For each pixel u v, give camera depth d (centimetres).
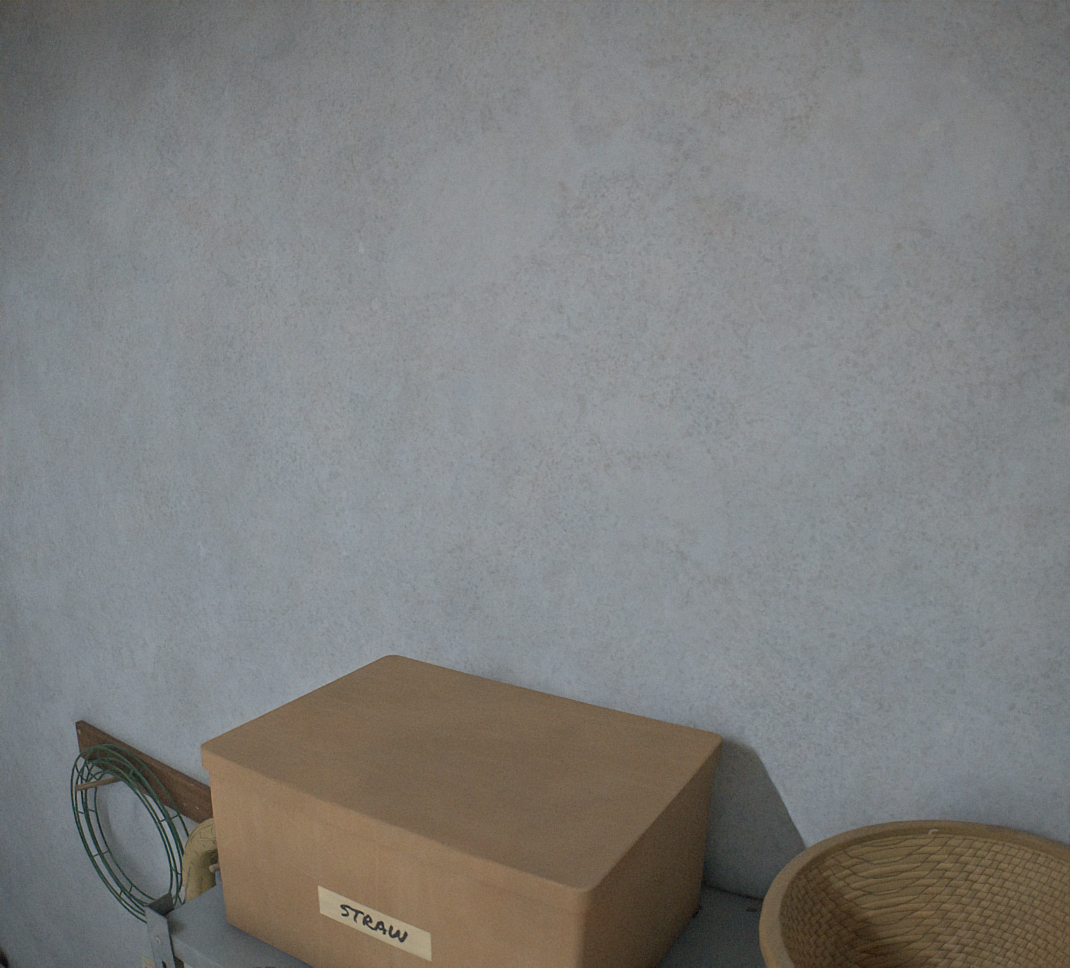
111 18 130.3
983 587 80.6
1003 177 74.8
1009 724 80.7
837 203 82.6
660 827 76.7
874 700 87.1
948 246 78.2
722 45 85.5
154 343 132.4
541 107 96.1
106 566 146.6
